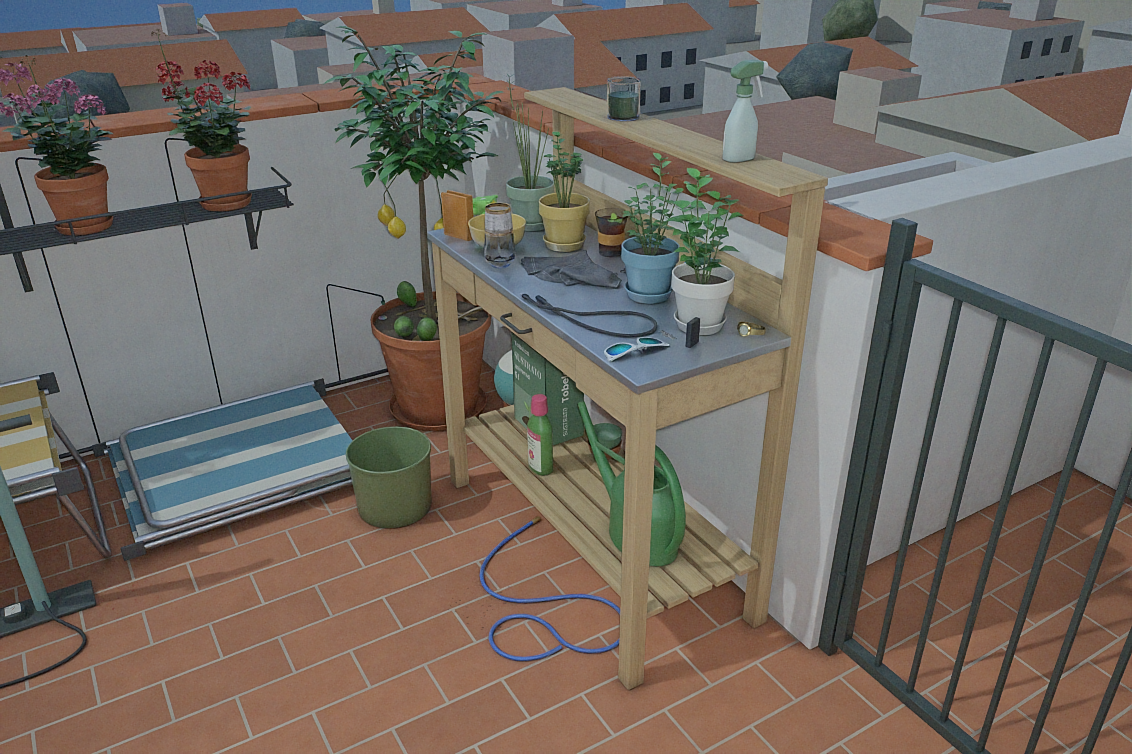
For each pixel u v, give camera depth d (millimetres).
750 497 2348
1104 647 2306
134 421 3104
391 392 3434
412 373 3087
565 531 2368
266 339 3230
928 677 2222
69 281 2816
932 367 2329
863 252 1807
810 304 1981
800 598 2277
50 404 2938
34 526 2739
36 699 2168
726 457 2394
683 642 2324
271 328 3222
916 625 2374
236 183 2777
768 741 2060
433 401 3153
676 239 2220
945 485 2618
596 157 2563
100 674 2235
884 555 2602
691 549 2304
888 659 2272
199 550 2641
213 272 3035
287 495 2768
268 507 2752
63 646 2316
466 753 2034
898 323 1817
